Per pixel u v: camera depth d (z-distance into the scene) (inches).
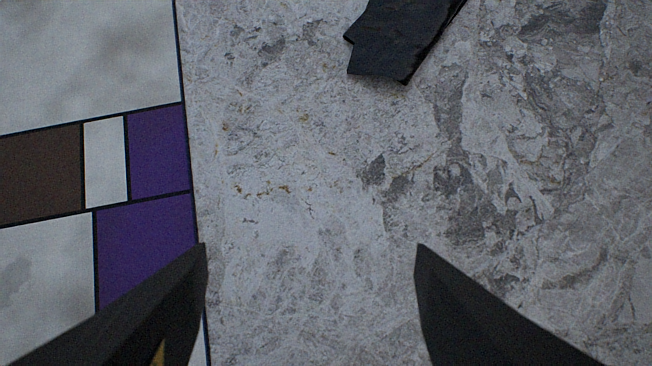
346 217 19.60
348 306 18.52
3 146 21.30
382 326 18.23
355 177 20.10
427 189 19.78
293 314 18.54
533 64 21.27
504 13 22.15
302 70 21.79
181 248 19.47
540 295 18.27
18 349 18.58
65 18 23.25
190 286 4.29
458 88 21.11
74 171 20.75
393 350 17.95
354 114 20.99
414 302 18.44
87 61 22.43
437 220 19.36
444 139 20.41
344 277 18.87
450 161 20.10
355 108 21.07
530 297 18.27
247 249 19.41
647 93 20.57
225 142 20.90
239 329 18.47
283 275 19.01
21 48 22.85
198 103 21.55
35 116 21.68
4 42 23.01
